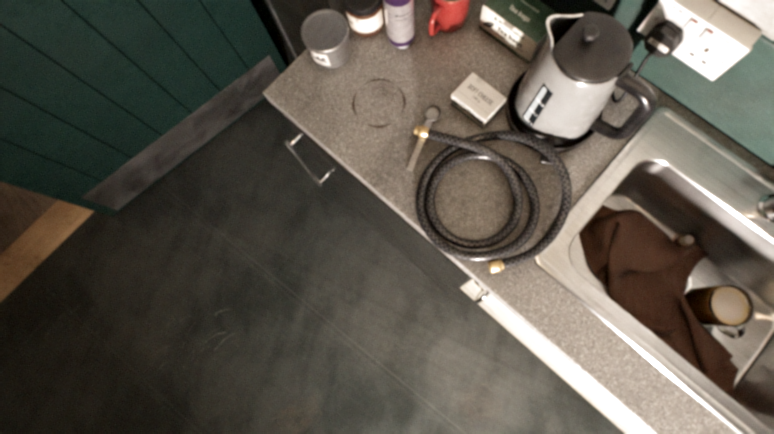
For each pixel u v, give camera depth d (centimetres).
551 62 67.9
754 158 83.2
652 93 65.8
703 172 82.9
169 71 145.4
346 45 88.4
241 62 164.3
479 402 161.1
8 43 106.7
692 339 92.5
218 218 182.2
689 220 91.2
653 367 76.3
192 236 181.2
